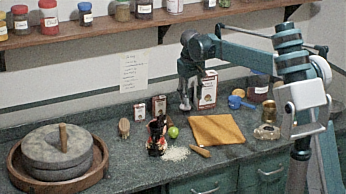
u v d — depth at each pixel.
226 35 2.831
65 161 2.174
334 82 2.959
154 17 2.451
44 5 2.171
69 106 2.597
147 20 2.416
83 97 2.610
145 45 2.636
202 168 2.365
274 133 2.557
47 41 2.216
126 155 2.435
